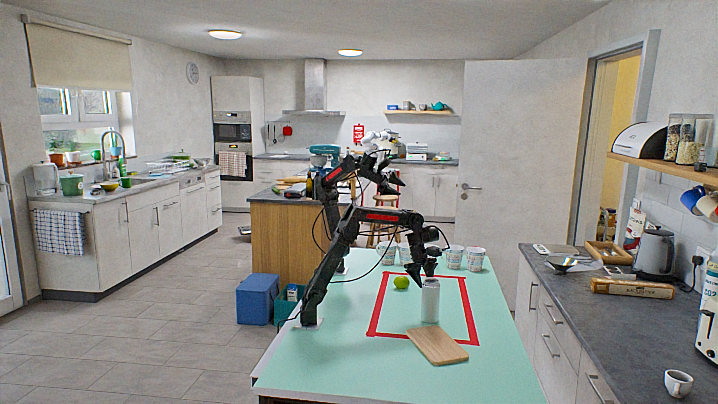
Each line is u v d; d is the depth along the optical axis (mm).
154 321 3620
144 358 3101
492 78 3559
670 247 2048
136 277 4477
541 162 3563
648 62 2511
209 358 3101
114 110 5043
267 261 3983
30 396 2715
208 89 6813
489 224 3781
